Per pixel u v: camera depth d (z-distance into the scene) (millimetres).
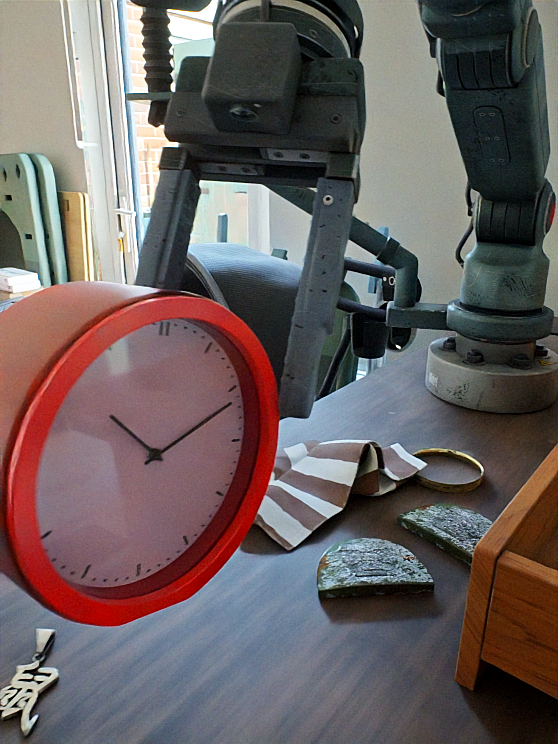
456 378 631
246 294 941
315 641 326
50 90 2292
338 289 237
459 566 387
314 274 227
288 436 568
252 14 235
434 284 1505
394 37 1395
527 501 309
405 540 414
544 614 258
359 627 336
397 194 1501
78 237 2378
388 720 280
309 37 233
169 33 633
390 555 384
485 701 291
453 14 368
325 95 234
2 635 329
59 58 2204
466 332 628
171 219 246
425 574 369
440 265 1480
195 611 348
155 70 637
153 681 301
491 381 610
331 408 633
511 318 605
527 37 394
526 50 399
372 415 616
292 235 1746
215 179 275
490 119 465
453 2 354
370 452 466
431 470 507
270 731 275
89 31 2153
